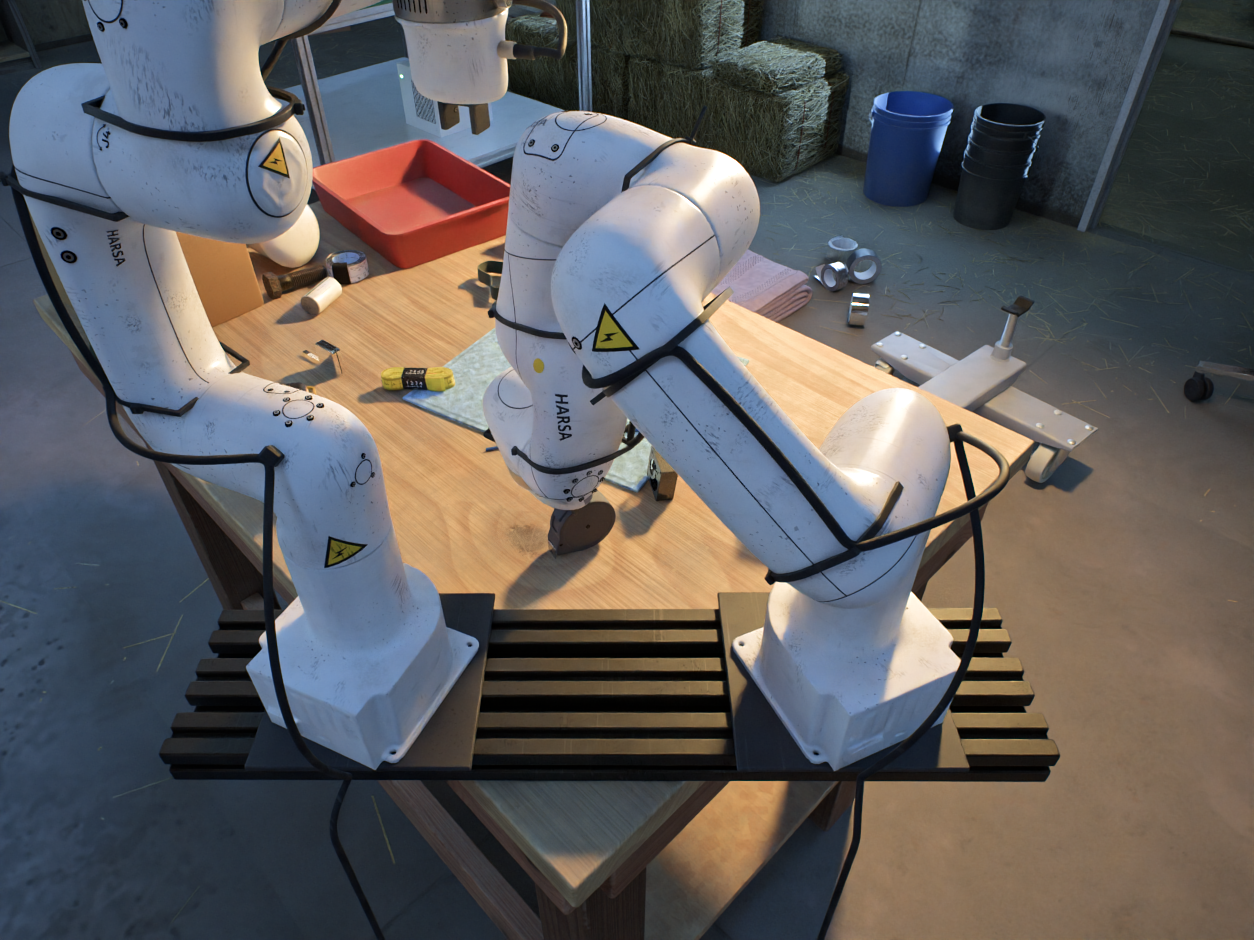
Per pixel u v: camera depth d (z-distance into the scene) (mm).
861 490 473
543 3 604
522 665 749
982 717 701
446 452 1034
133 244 514
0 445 2443
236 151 414
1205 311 2859
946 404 1087
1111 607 1923
